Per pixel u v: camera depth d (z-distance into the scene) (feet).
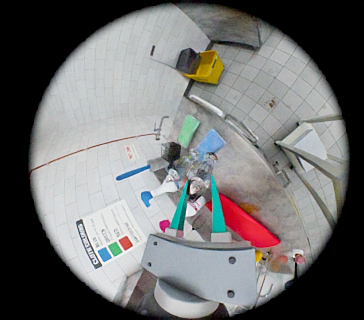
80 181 0.842
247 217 0.739
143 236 0.954
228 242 0.170
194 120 0.929
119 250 0.604
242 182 0.784
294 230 0.323
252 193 0.720
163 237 0.278
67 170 0.704
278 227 0.491
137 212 1.200
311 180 1.080
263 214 0.645
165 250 0.197
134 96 2.372
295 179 1.621
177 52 1.619
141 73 1.767
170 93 3.306
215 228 0.233
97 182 1.079
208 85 2.959
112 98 1.805
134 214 1.150
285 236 0.399
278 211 0.505
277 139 1.931
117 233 0.773
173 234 0.267
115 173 1.411
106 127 1.962
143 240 0.907
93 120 1.768
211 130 0.822
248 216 0.740
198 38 1.219
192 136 1.070
